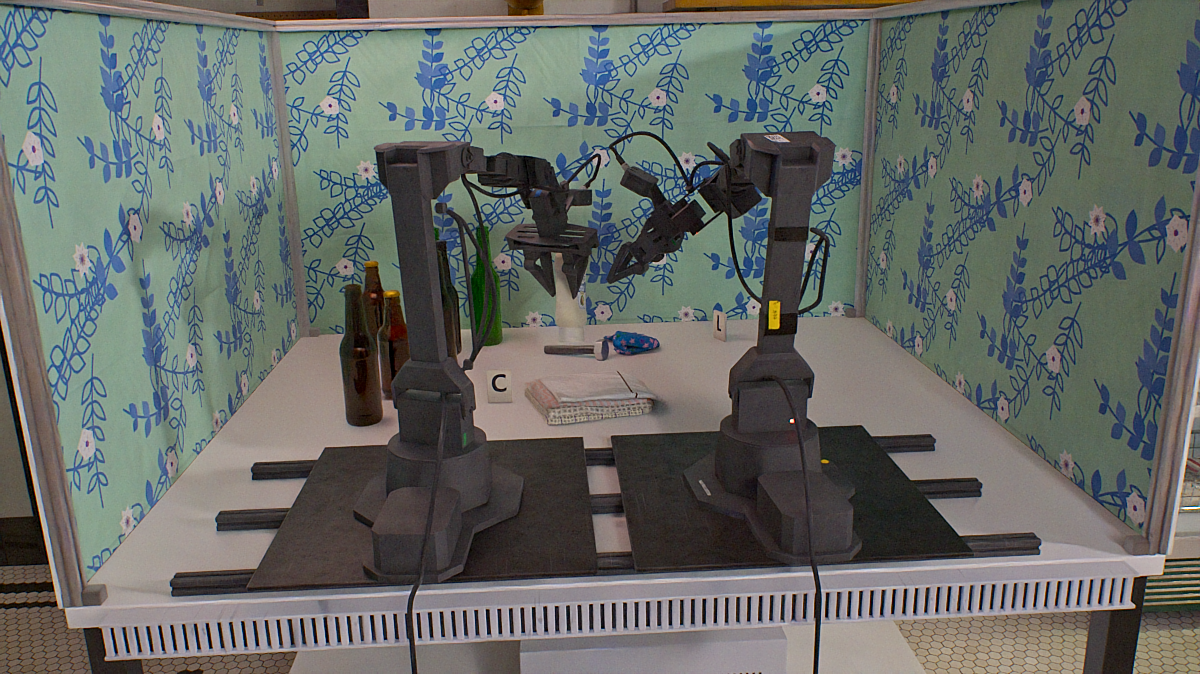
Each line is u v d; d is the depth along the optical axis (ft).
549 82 6.306
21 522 8.689
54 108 3.400
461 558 3.394
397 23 6.106
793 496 3.488
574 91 6.331
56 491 3.222
